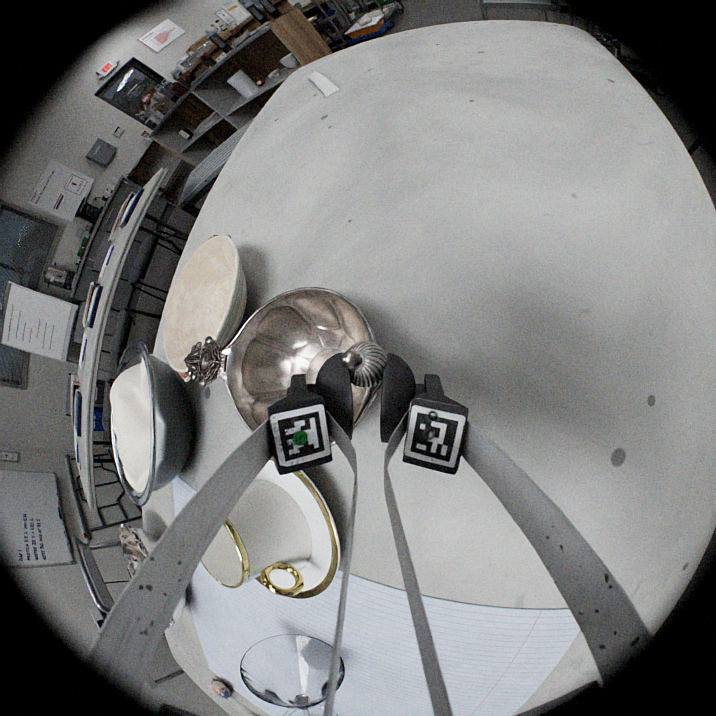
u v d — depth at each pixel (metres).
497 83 0.181
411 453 0.086
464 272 0.177
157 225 2.474
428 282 0.188
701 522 0.052
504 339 0.158
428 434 0.084
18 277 1.214
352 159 0.249
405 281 0.197
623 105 0.103
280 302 0.183
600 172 0.129
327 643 0.164
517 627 0.105
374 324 0.202
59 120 0.870
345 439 0.077
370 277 0.211
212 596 0.243
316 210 0.255
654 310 0.106
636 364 0.112
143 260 1.438
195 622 0.261
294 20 0.693
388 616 0.150
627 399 0.112
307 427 0.084
